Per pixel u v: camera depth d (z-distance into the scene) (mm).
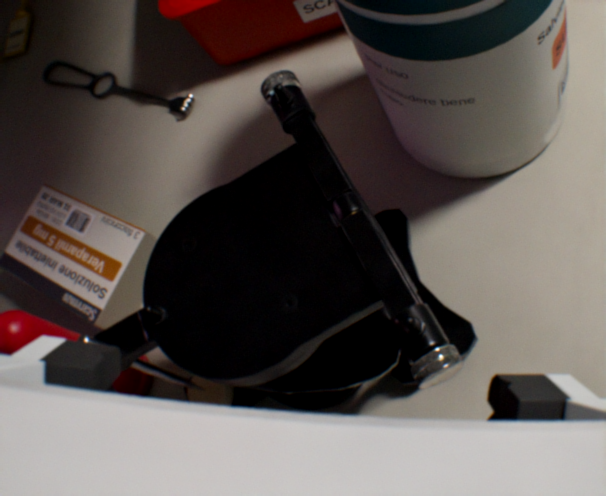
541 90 307
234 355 234
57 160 473
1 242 453
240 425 63
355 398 325
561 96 333
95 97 489
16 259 400
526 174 355
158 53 493
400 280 225
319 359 279
